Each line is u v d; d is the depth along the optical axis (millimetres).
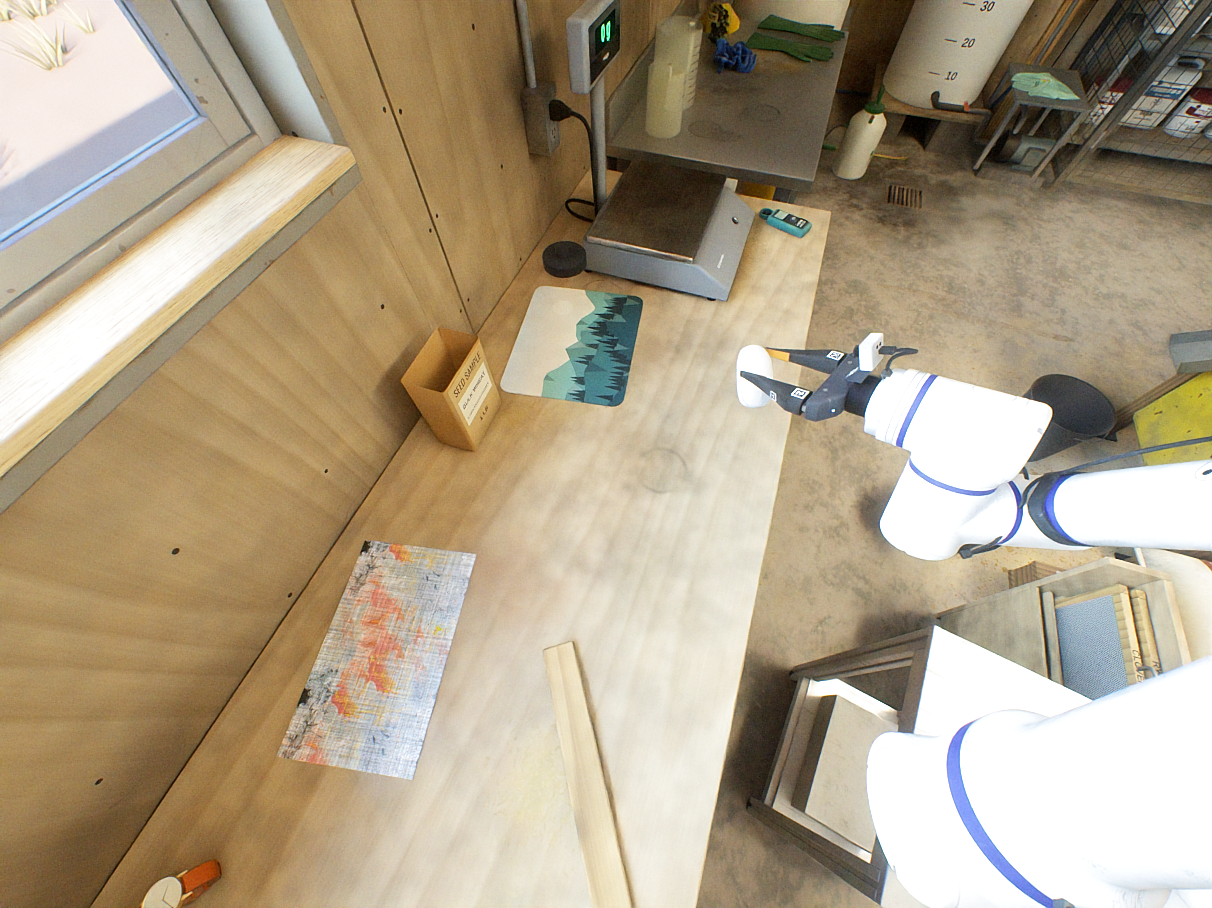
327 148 525
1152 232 2522
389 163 622
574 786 560
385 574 703
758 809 1202
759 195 2506
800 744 1227
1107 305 2244
